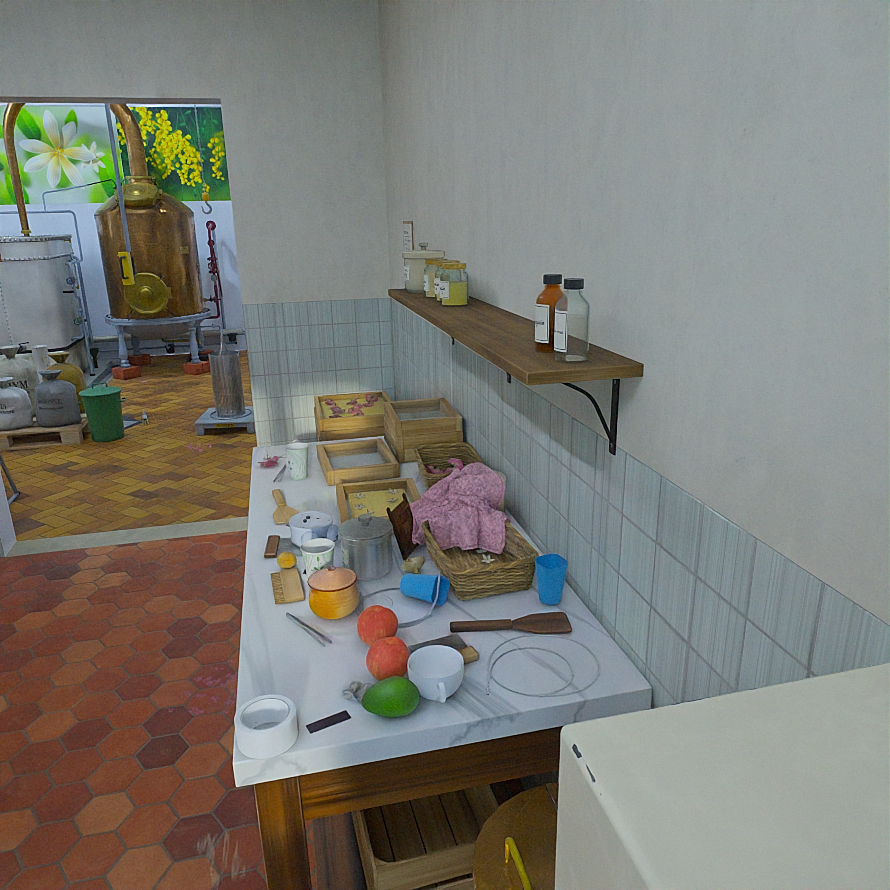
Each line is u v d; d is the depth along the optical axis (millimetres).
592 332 1444
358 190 3731
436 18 2419
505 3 1756
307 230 3731
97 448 5685
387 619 1419
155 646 3027
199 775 2318
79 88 3304
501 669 1364
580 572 1623
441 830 1842
